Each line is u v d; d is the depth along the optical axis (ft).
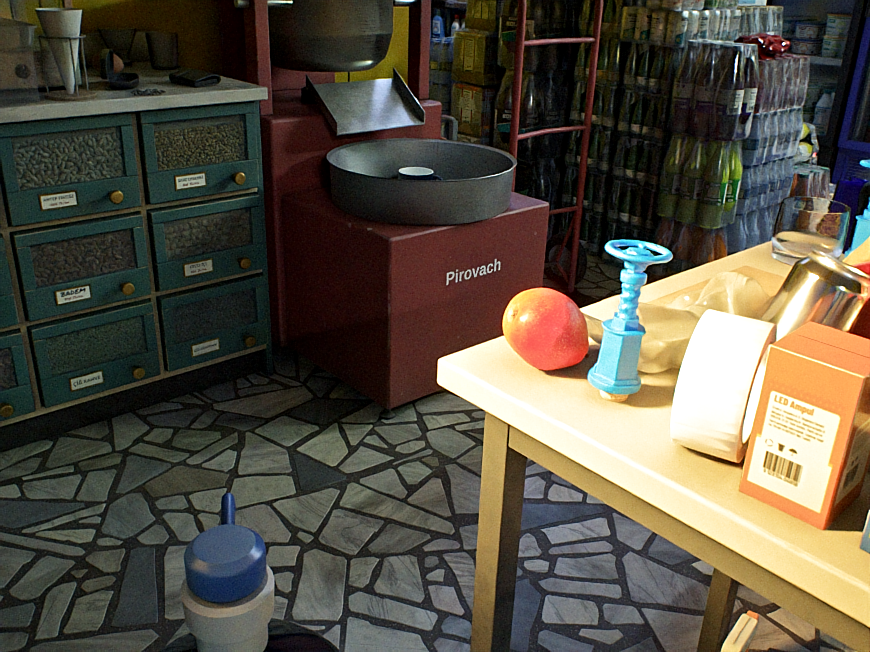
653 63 9.792
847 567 1.730
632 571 5.457
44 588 5.141
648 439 2.170
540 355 2.415
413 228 6.650
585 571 5.443
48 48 6.071
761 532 1.837
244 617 2.647
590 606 5.149
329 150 7.648
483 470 2.713
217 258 6.953
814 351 1.789
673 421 2.000
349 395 7.508
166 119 6.281
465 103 11.623
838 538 1.818
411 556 5.524
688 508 1.971
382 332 6.773
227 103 6.571
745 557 2.022
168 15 7.982
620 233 10.980
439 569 5.415
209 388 7.544
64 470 6.298
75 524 5.721
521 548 5.635
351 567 5.406
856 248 3.398
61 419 6.723
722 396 1.916
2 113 5.477
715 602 4.391
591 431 2.198
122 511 5.865
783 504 1.892
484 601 2.891
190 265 6.804
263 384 7.653
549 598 5.202
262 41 7.078
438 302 6.969
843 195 10.057
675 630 4.986
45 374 6.311
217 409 7.210
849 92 13.973
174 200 6.538
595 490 2.353
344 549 5.567
